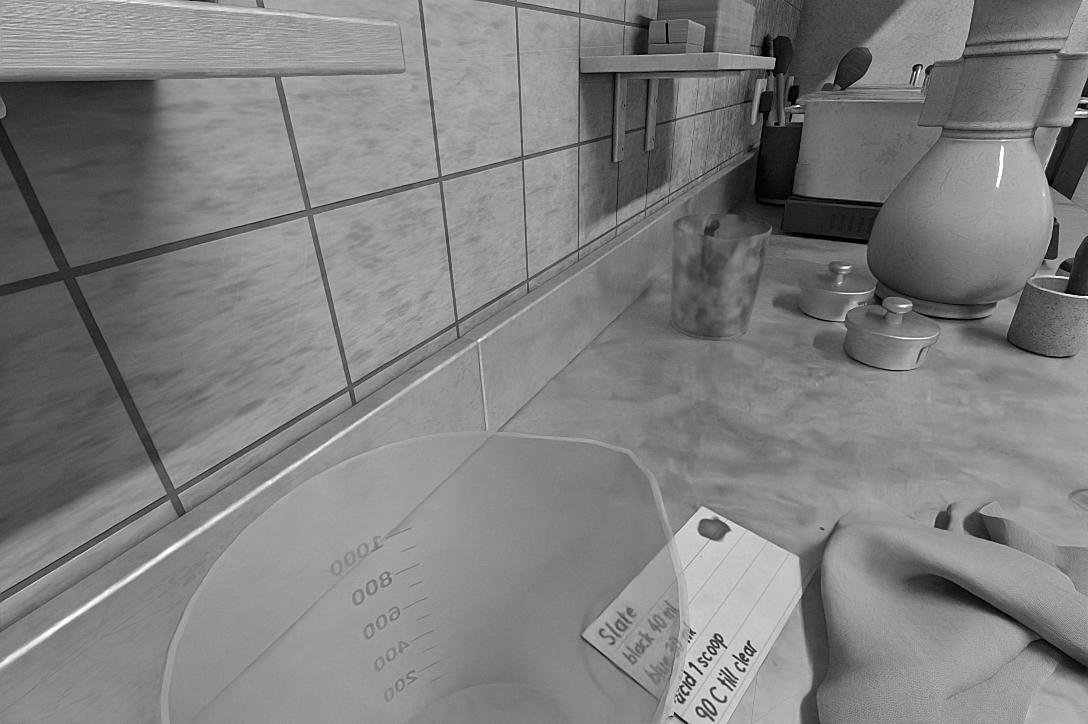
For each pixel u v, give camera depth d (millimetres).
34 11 77
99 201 184
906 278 602
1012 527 299
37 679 183
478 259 389
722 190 995
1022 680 248
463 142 346
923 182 582
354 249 287
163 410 218
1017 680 248
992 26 513
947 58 1388
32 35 77
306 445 274
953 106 567
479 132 358
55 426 187
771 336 580
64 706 193
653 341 574
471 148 355
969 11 1331
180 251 211
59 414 187
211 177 215
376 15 267
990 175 540
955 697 243
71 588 199
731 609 285
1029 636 261
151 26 89
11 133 162
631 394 480
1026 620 258
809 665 259
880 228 627
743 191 1193
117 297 195
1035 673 251
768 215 1063
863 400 465
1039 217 540
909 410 450
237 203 226
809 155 862
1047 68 511
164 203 202
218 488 247
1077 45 1269
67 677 192
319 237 266
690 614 282
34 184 169
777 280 734
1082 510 346
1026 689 245
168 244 206
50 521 192
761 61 548
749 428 432
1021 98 521
